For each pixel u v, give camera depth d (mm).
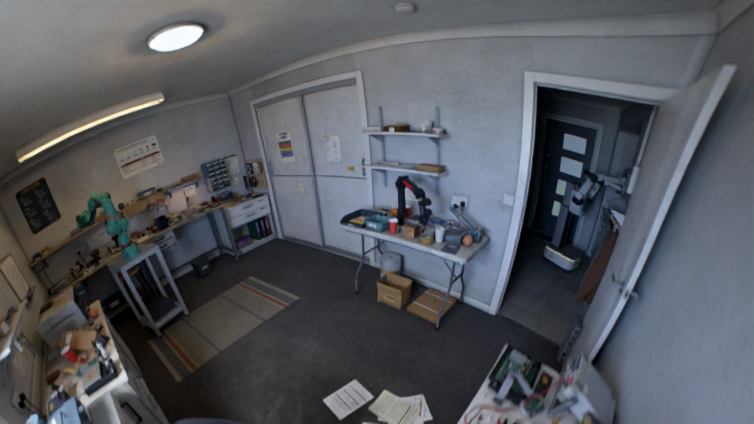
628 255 783
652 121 605
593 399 681
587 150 2039
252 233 4156
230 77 2065
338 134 2379
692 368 300
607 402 681
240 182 3783
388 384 1986
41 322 1565
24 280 1947
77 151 2108
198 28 773
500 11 554
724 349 202
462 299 2495
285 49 1468
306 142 2689
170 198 3247
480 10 598
